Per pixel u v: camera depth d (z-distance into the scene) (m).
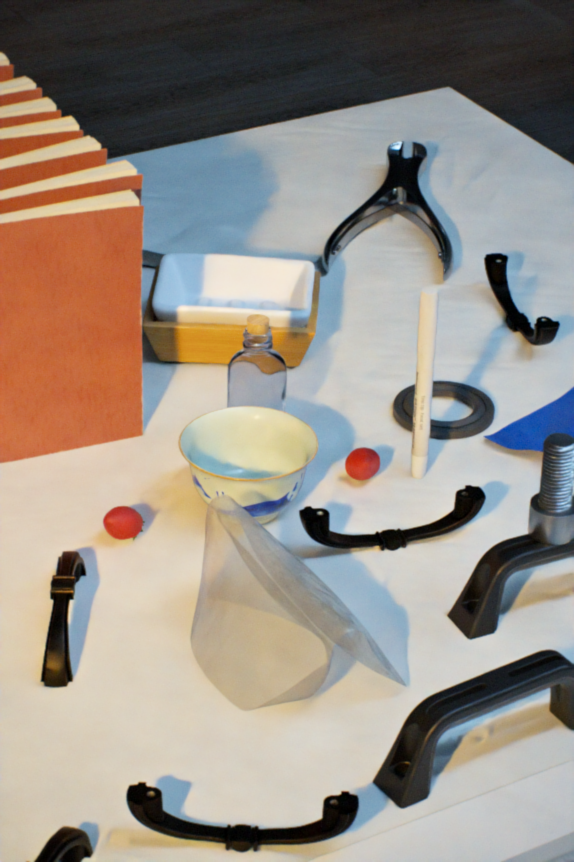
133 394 1.506
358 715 1.272
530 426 1.546
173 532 1.427
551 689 1.264
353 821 1.158
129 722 1.262
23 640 1.326
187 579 1.383
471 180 1.893
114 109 4.247
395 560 1.406
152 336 1.592
